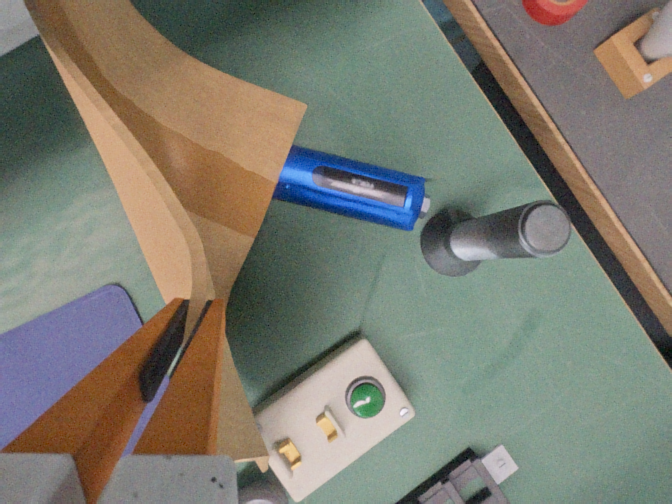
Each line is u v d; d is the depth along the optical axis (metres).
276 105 0.275
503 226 0.217
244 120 0.282
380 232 0.329
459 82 0.339
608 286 0.342
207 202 0.289
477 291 0.333
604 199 0.402
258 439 0.163
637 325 0.342
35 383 0.301
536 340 0.335
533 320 0.335
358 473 0.319
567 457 0.333
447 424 0.326
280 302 0.320
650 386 0.341
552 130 0.402
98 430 0.069
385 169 0.296
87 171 0.313
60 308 0.304
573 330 0.338
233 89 0.287
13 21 0.251
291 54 0.329
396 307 0.327
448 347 0.329
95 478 0.068
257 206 0.289
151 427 0.068
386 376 0.294
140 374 0.084
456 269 0.321
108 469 0.073
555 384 0.335
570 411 0.335
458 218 0.319
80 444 0.064
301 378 0.302
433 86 0.337
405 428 0.324
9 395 0.299
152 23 0.322
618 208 0.399
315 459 0.288
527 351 0.334
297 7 0.331
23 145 0.310
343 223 0.327
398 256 0.329
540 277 0.338
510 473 0.325
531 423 0.332
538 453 0.331
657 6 0.411
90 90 0.146
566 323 0.338
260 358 0.317
